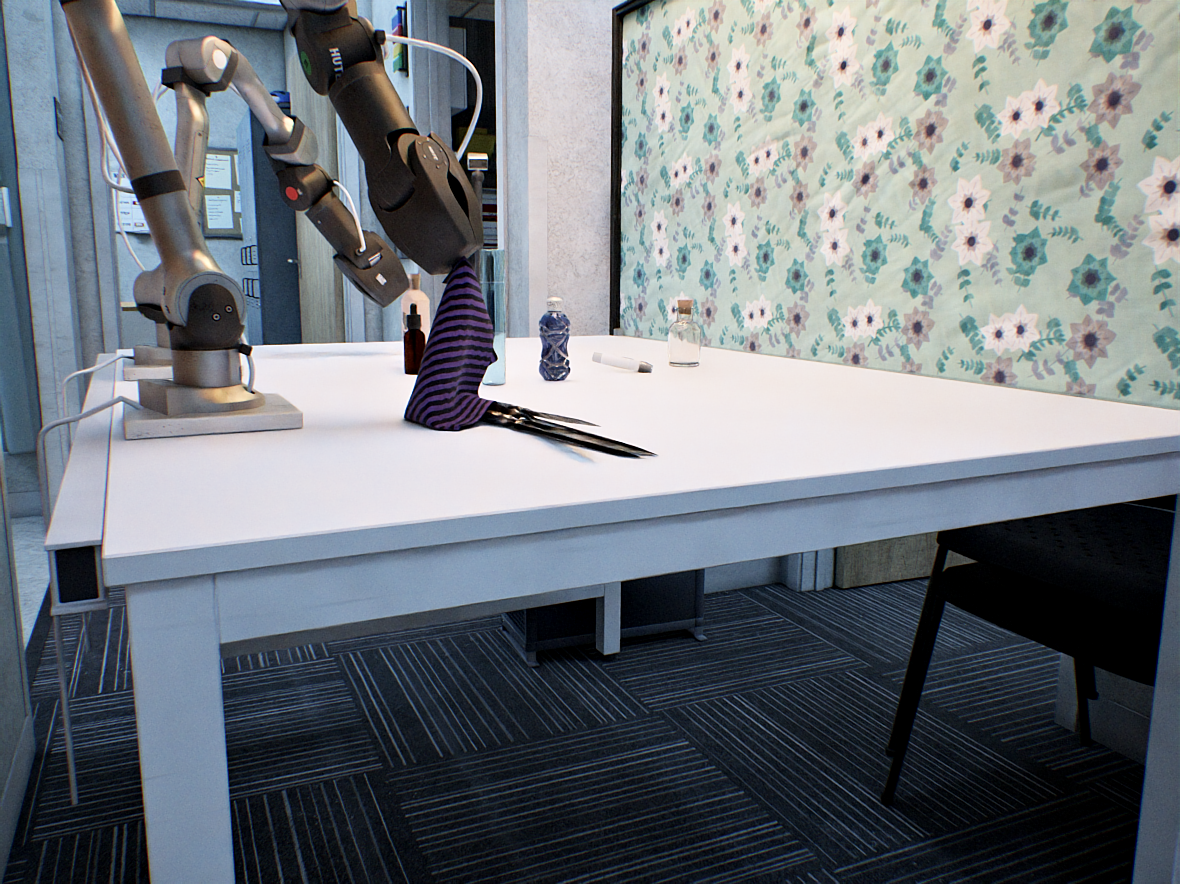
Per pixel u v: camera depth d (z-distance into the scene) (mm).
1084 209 1167
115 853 1594
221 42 1402
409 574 605
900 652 2451
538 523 629
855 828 1675
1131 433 924
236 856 1587
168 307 921
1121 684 1932
